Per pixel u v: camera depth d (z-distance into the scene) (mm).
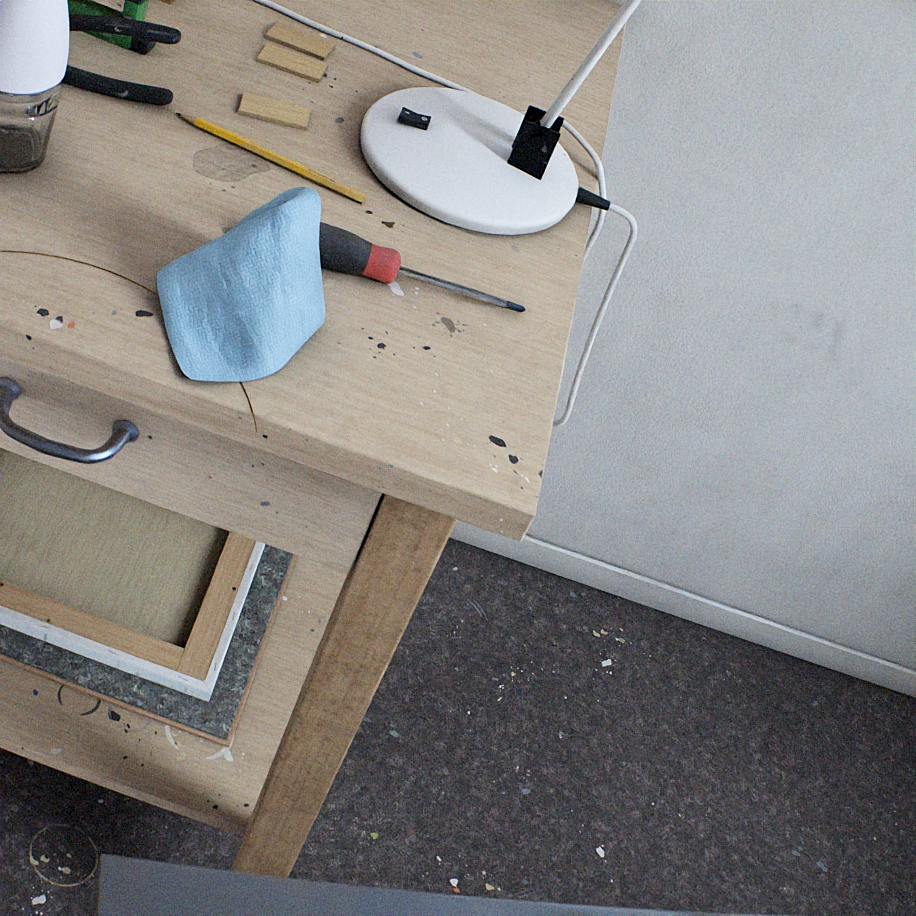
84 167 1059
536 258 1161
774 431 1943
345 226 1110
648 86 1616
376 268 1062
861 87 1568
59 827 1654
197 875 827
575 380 1353
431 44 1341
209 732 1553
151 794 1487
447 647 2037
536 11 1458
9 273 958
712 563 2136
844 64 1551
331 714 1232
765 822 2009
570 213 1221
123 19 1085
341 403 980
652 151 1675
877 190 1658
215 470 1049
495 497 969
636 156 1684
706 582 2166
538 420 1033
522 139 1176
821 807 2059
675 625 2207
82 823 1669
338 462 965
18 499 1669
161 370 946
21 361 945
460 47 1354
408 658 2002
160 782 1500
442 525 1049
